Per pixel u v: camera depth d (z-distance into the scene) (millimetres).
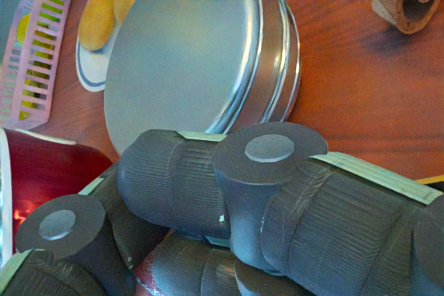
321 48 225
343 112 209
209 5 195
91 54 437
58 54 568
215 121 180
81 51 452
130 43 249
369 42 201
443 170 163
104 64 413
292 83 208
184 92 198
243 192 62
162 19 225
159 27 226
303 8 238
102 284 78
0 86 632
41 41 542
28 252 71
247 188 61
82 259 72
